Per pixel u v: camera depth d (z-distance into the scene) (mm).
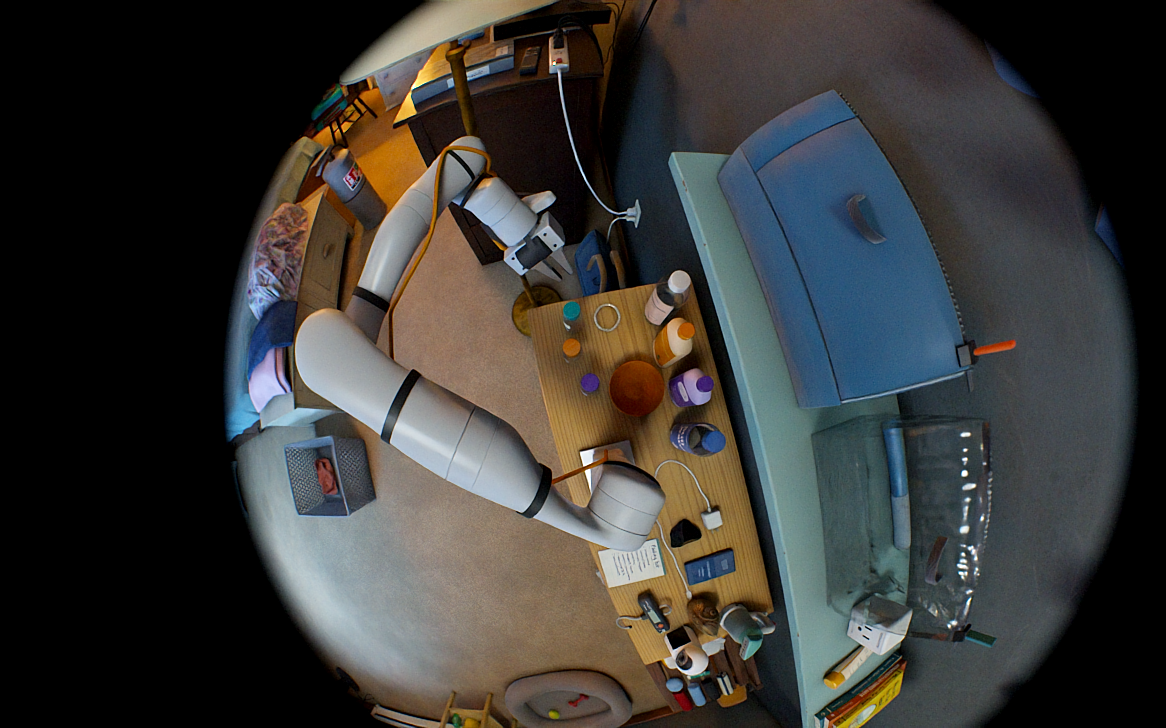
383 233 221
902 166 223
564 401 673
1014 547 163
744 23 282
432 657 913
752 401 268
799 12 190
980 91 86
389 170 1109
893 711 280
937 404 274
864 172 170
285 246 411
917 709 223
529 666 1116
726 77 404
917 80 141
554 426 660
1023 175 100
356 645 655
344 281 1014
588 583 1305
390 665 743
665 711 1234
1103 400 72
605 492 367
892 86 173
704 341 783
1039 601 102
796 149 197
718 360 804
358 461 929
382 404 203
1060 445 123
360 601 805
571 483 657
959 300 221
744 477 778
